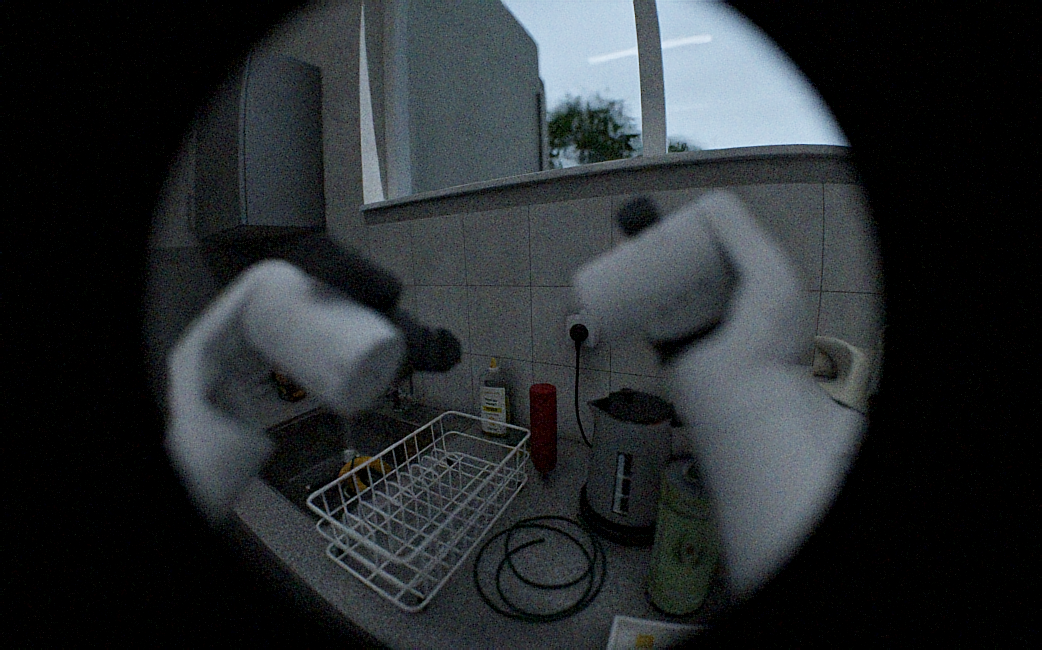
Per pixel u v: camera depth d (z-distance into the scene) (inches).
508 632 14.36
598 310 9.13
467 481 26.98
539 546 20.05
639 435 19.37
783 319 5.97
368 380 8.44
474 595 16.61
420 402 42.61
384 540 20.55
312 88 42.64
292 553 18.67
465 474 26.61
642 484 19.46
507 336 34.59
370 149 42.70
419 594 15.76
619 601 15.74
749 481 5.17
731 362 6.17
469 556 19.38
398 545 20.17
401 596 16.39
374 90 42.21
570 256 29.98
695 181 24.47
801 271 21.64
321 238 8.18
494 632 14.37
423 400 42.27
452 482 26.88
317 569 17.69
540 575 17.85
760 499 4.89
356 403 8.39
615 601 15.77
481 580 17.61
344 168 43.59
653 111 28.49
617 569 17.87
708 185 24.08
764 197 22.10
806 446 4.95
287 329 7.77
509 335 34.45
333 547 19.63
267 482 25.68
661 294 8.44
